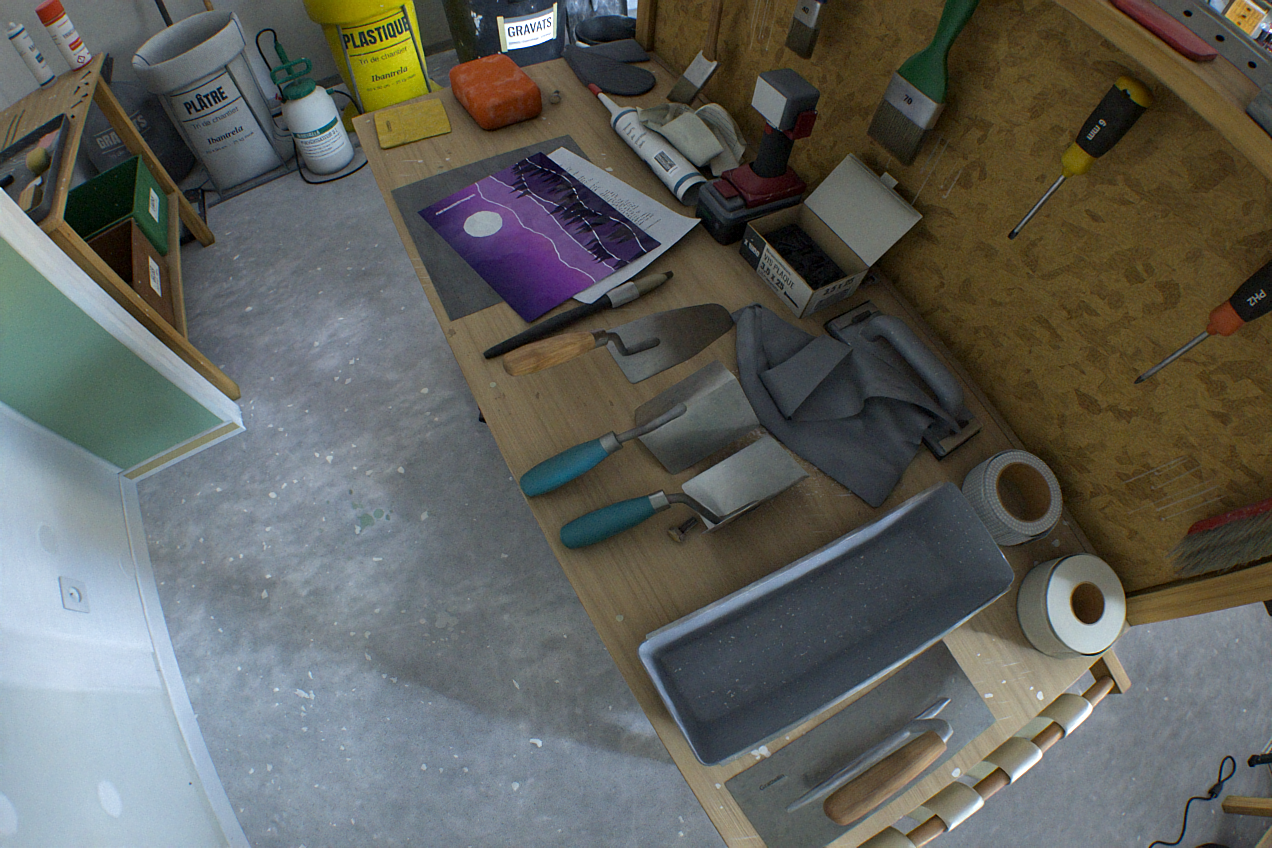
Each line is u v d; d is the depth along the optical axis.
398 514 1.390
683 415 0.611
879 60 0.590
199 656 1.198
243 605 1.263
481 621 1.296
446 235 0.774
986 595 0.521
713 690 0.549
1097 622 0.539
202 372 1.334
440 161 0.843
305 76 2.019
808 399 0.684
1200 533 0.436
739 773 0.518
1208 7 0.253
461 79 0.853
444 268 0.750
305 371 1.542
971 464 0.670
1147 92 0.315
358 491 1.408
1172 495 0.497
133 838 0.717
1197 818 1.074
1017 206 0.538
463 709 1.209
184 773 0.982
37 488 0.952
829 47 0.644
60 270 0.778
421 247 0.765
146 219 1.261
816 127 0.752
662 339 0.718
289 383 1.524
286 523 1.359
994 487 0.607
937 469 0.665
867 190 0.687
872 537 0.581
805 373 0.660
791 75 0.597
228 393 1.456
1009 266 0.587
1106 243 0.463
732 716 0.528
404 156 0.847
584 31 2.005
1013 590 0.605
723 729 0.507
